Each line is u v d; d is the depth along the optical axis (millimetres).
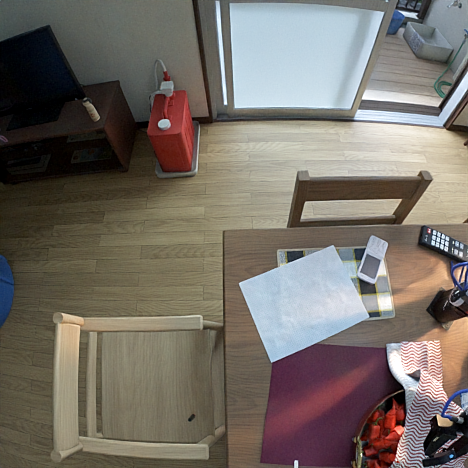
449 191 1662
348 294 734
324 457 581
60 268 1511
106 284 1474
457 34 1972
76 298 1445
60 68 1149
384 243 774
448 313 645
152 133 1429
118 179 1730
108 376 826
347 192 774
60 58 1098
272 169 1729
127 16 1151
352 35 1314
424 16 2362
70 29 1157
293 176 1708
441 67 2198
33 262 1527
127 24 1192
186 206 1643
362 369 660
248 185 1688
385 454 531
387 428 553
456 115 1728
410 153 1777
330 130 1849
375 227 809
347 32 1300
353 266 763
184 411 788
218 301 1434
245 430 616
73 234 1591
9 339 1348
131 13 1140
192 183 1702
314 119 1884
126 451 612
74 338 673
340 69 1529
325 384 651
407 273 754
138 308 1424
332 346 686
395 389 636
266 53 1445
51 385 1263
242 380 663
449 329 687
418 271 755
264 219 1602
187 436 759
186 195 1671
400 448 519
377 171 1719
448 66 2130
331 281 749
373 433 553
